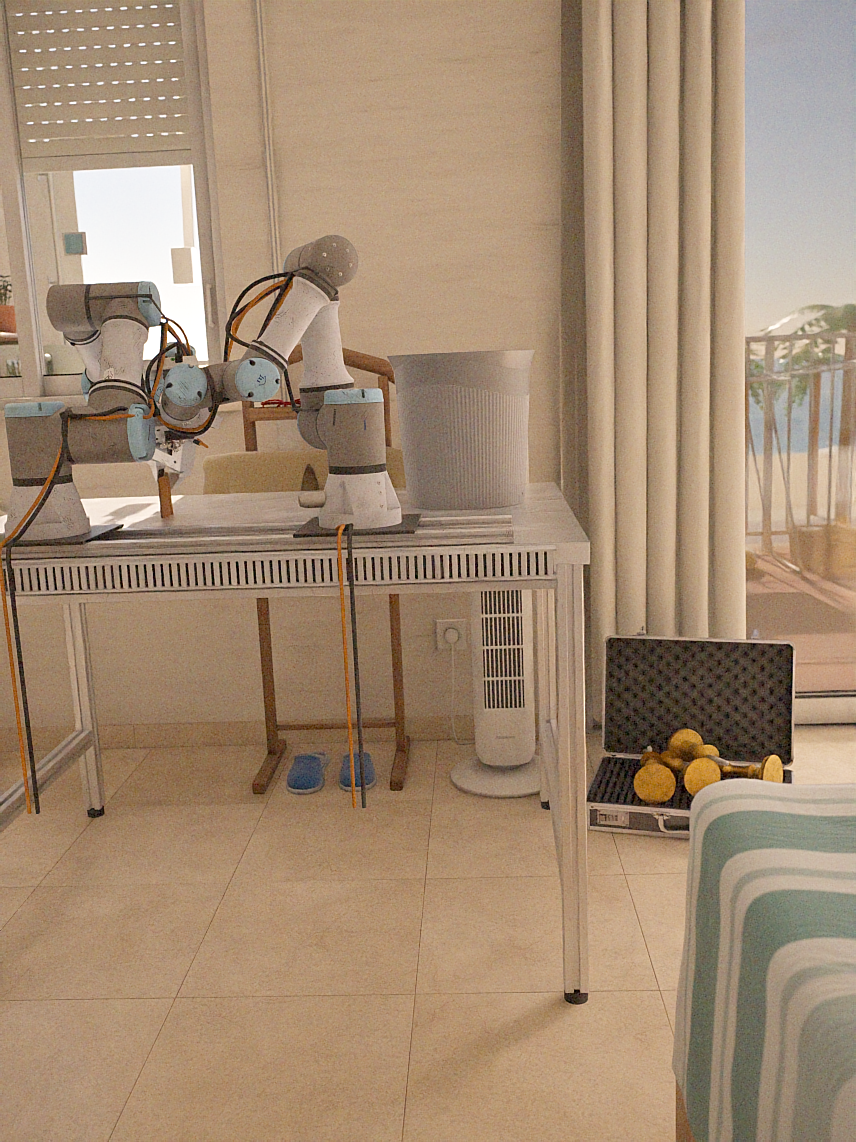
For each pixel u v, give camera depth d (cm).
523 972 178.6
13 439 160.6
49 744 297.0
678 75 243.4
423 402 191.5
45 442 160.0
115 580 155.7
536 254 267.5
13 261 276.0
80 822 247.5
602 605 267.3
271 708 274.8
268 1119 145.8
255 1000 173.8
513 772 257.9
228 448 279.7
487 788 252.9
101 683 293.2
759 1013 78.9
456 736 292.0
